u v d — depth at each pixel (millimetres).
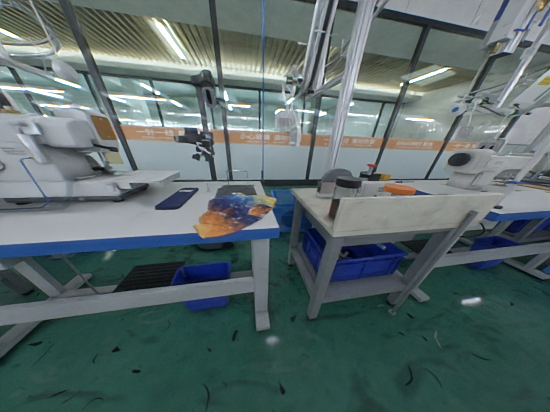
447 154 3745
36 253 339
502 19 771
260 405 558
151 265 1028
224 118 2564
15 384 584
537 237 1321
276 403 564
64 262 1145
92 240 347
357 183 463
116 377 610
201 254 1277
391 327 814
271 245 1422
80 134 451
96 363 645
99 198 520
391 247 850
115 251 1274
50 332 740
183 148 2712
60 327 760
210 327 784
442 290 1038
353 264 738
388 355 705
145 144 2585
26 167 432
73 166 507
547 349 748
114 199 530
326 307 901
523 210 612
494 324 847
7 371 615
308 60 878
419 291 973
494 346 752
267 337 753
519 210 610
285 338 752
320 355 696
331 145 1121
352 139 3151
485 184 877
